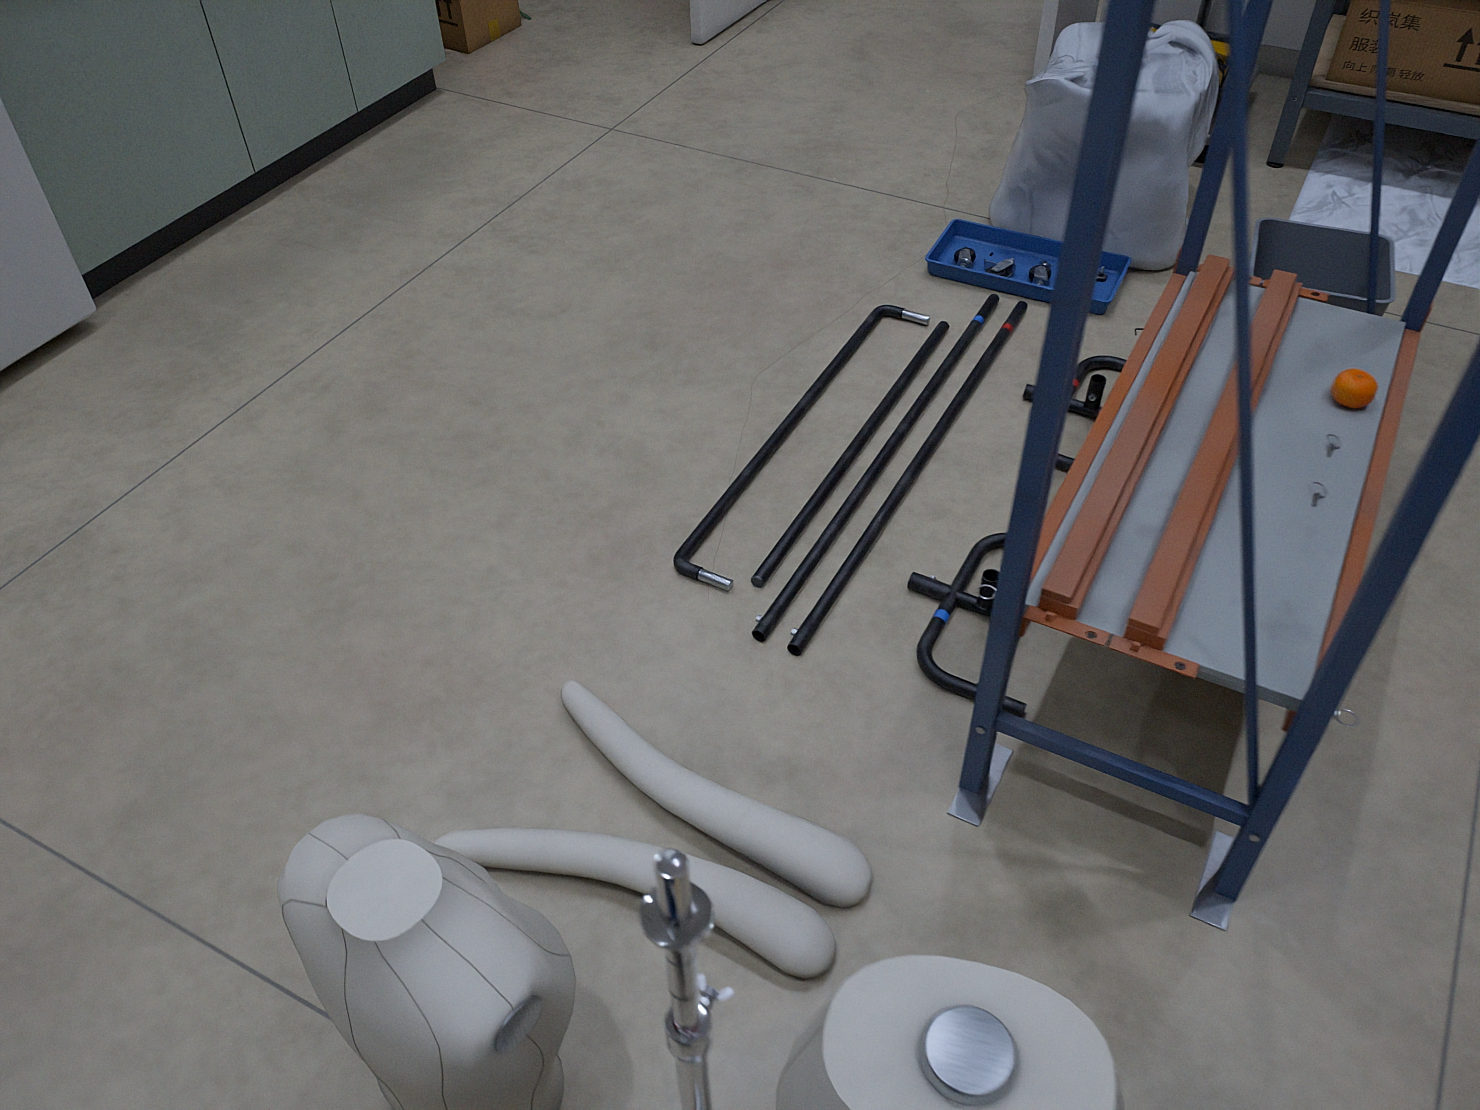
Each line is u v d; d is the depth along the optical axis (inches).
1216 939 63.42
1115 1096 42.48
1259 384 72.37
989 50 145.11
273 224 118.44
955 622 79.63
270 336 104.68
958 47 145.90
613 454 92.53
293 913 49.50
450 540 86.05
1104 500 64.45
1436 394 96.03
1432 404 95.13
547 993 48.28
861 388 97.91
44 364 102.29
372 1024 47.69
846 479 89.99
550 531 86.53
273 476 91.38
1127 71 40.49
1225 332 77.97
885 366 99.99
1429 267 75.73
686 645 78.61
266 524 87.58
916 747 72.52
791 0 157.55
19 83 95.25
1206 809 62.28
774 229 116.08
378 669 77.62
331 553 85.32
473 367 100.90
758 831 65.11
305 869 49.92
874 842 67.93
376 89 129.04
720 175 123.98
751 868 66.89
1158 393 71.01
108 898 66.27
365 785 71.27
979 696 64.35
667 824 69.00
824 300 107.16
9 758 73.12
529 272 111.34
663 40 148.97
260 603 81.97
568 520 87.32
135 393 99.15
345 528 87.13
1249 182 121.00
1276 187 120.18
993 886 65.85
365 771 71.98
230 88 112.74
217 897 66.20
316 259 113.63
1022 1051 43.66
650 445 93.22
